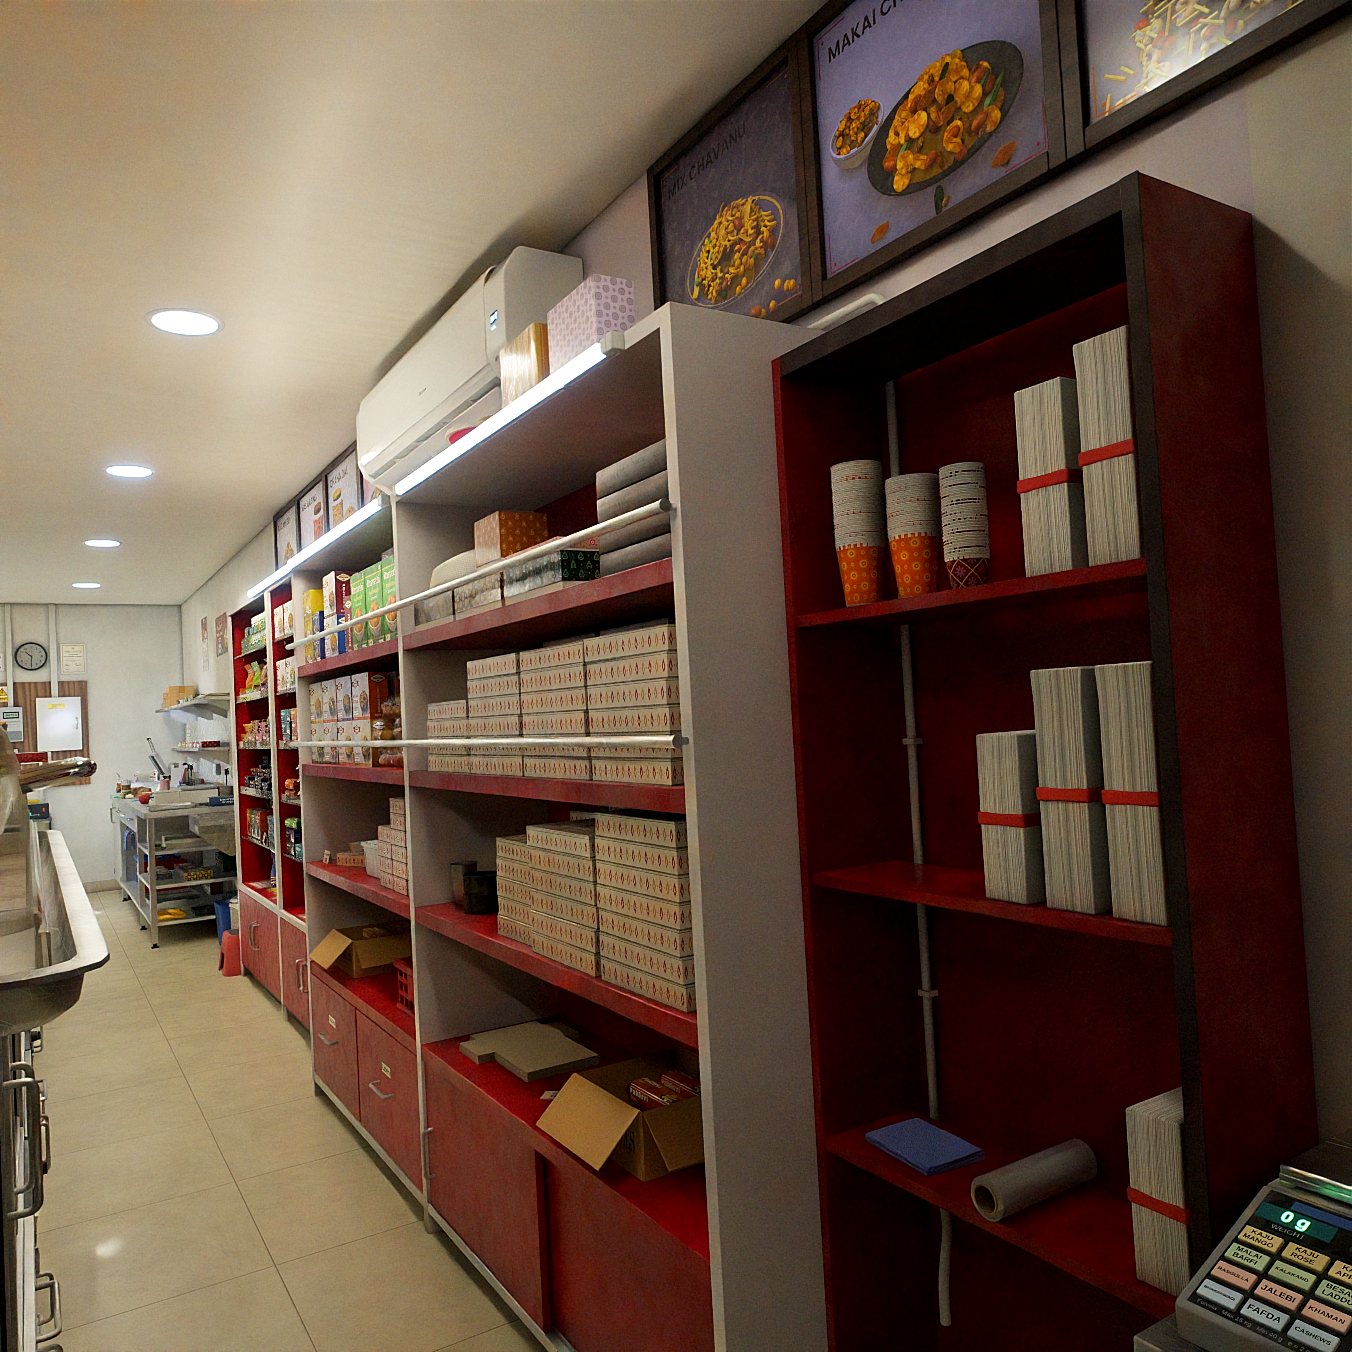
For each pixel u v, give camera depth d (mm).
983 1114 1661
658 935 1736
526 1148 2214
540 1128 2168
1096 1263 1255
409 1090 2877
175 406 3989
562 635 2589
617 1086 2171
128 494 5372
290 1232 2818
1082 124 1439
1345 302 1186
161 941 6970
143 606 9745
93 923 364
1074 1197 1421
